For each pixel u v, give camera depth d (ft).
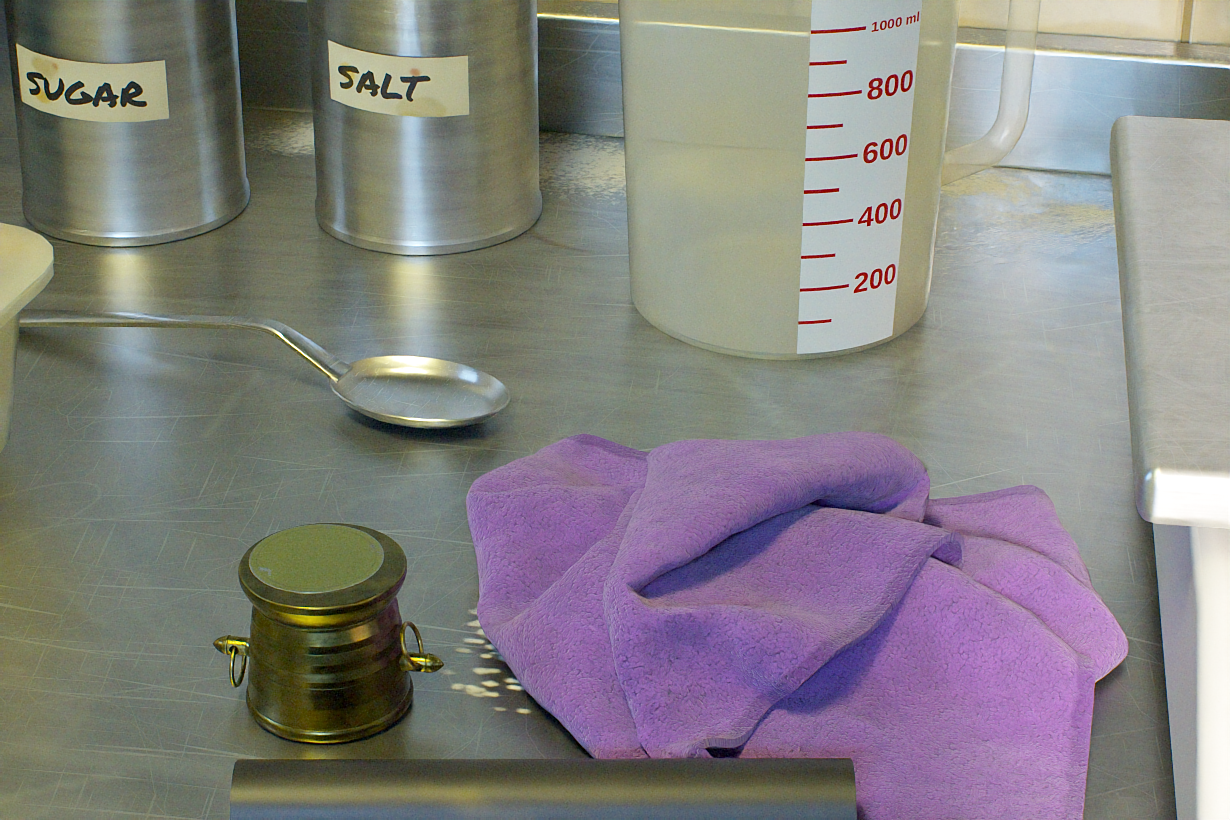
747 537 2.470
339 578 2.310
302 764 2.168
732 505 2.412
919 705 2.347
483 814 2.141
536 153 3.298
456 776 2.154
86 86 3.164
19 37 3.189
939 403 2.899
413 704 2.389
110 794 2.269
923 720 2.336
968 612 2.384
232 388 2.928
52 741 2.337
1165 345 2.295
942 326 3.066
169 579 2.576
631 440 2.824
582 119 3.566
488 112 3.182
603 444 2.743
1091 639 2.420
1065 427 2.851
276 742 2.337
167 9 3.145
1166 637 2.337
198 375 2.955
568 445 2.733
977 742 2.322
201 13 3.181
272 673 2.321
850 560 2.425
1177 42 3.444
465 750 2.327
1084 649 2.411
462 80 3.144
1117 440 2.826
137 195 3.230
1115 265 3.214
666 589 2.376
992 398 2.910
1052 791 2.262
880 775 2.269
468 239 3.238
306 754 2.321
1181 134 2.718
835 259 2.924
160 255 3.235
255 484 2.740
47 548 2.627
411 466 2.774
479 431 2.841
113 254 3.237
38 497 2.716
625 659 2.303
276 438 2.827
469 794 2.145
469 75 3.147
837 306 2.954
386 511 2.692
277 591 2.292
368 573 2.317
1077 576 2.524
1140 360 2.275
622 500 2.594
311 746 2.332
